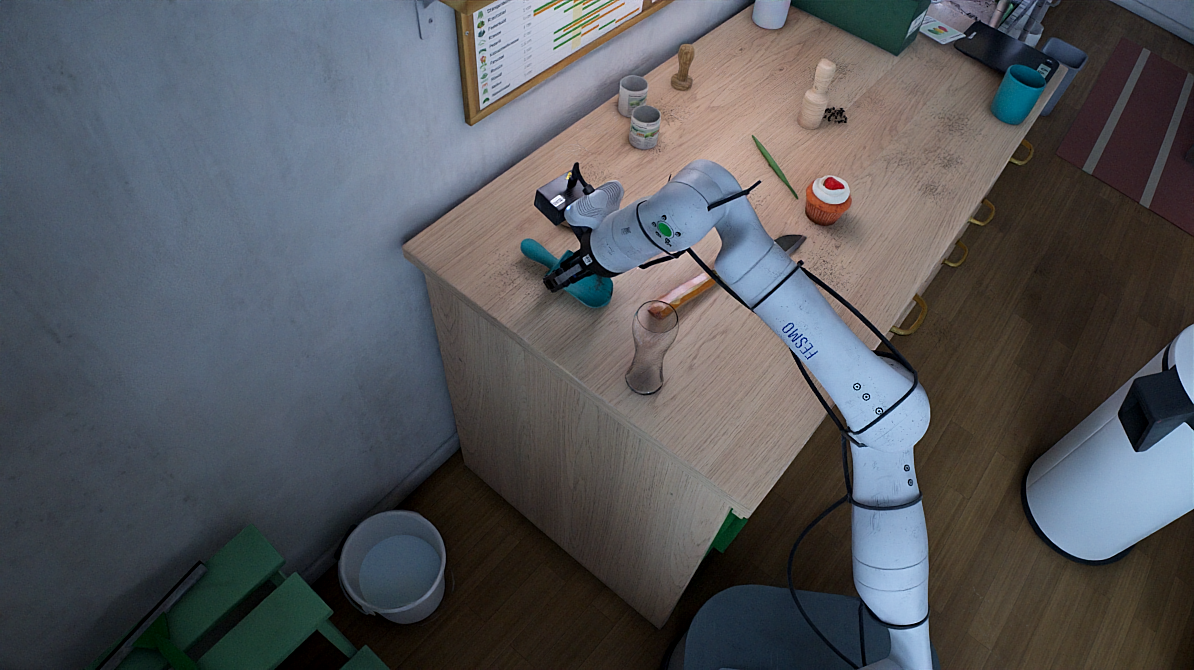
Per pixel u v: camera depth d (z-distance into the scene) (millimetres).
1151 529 1466
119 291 778
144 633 1016
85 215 693
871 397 763
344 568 1386
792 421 973
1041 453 1817
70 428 821
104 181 690
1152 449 1325
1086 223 2336
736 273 776
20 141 596
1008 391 1924
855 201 1224
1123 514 1454
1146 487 1371
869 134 1332
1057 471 1611
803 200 1217
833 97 1391
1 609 868
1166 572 1634
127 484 951
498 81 1084
